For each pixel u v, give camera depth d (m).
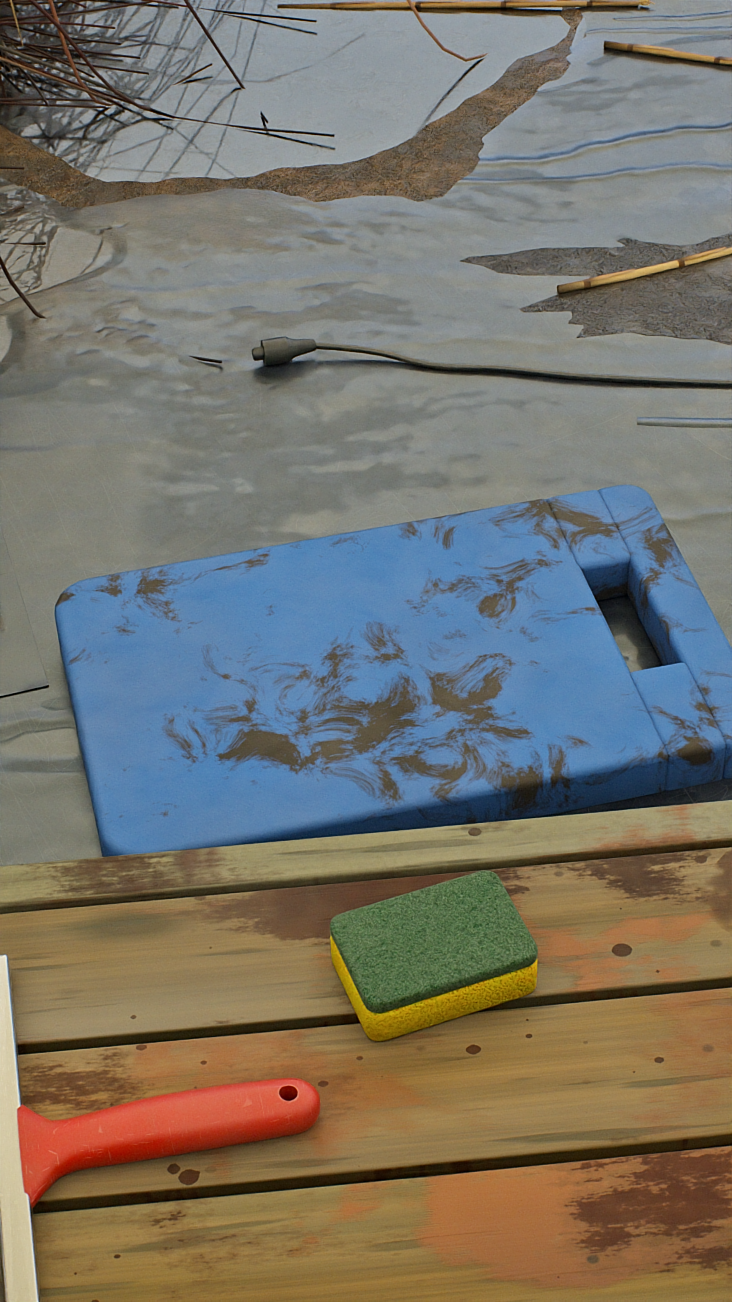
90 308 1.919
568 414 1.789
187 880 1.219
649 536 1.614
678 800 1.470
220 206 2.033
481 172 2.067
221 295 1.928
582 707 1.487
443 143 2.106
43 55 2.267
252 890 1.221
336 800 1.431
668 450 1.751
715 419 1.776
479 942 1.140
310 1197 1.068
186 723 1.486
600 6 2.303
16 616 1.627
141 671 1.524
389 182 2.055
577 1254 1.041
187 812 1.426
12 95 2.207
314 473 1.742
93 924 1.198
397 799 1.430
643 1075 1.115
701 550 1.661
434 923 1.151
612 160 2.075
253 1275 1.038
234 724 1.484
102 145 2.130
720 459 1.740
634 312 1.890
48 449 1.773
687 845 1.231
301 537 1.685
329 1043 1.136
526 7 2.310
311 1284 1.033
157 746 1.471
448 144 2.103
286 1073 1.123
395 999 1.115
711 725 1.471
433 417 1.792
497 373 1.833
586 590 1.573
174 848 1.405
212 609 1.569
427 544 1.614
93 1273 1.041
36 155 2.117
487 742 1.465
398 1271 1.037
